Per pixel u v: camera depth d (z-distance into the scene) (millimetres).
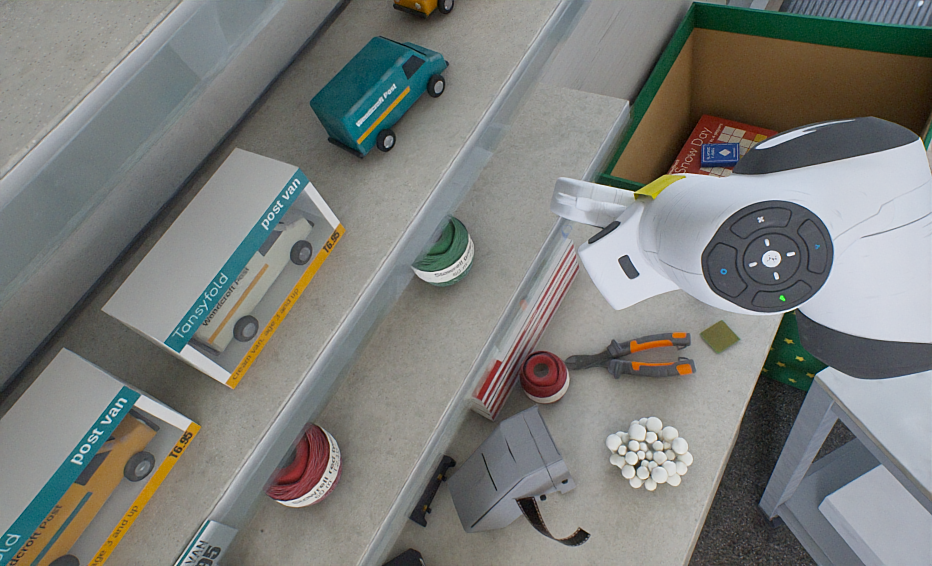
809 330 470
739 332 981
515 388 1026
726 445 903
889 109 1573
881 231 415
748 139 1745
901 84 1507
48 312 510
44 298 504
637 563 856
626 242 531
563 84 1192
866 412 870
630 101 1522
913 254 417
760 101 1746
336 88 511
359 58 523
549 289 1019
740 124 1778
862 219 401
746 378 943
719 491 1664
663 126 1720
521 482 796
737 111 1814
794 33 1534
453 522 944
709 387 950
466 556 916
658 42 1553
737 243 390
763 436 1705
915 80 1483
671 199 487
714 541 1609
